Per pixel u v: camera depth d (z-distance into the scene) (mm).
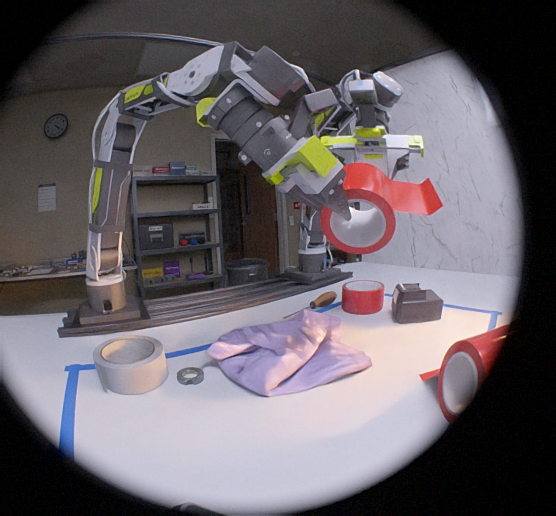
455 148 613
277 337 372
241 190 4349
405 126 789
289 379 293
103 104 2203
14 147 1695
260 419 224
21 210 1813
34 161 1856
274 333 394
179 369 338
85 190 2192
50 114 1887
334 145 379
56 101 1899
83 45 1357
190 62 268
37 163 1879
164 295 2646
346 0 1112
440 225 720
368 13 1206
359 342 373
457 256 658
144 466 141
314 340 345
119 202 469
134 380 262
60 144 2001
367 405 213
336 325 452
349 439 168
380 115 363
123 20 1229
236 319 546
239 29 1616
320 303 555
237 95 245
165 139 2602
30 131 1782
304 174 224
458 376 163
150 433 192
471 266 602
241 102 251
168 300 653
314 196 254
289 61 2165
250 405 251
